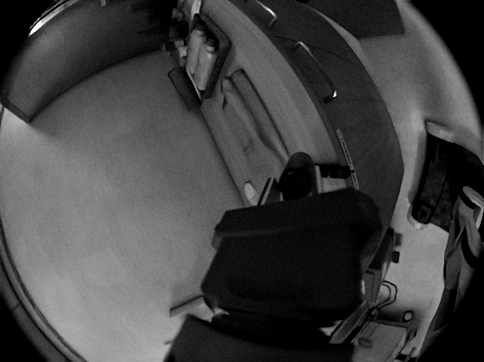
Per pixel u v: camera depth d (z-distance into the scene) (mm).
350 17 239
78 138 462
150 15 342
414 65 215
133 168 560
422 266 447
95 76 480
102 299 434
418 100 314
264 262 70
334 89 204
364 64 508
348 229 58
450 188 207
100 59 415
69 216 429
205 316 544
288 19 261
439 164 251
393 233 726
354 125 275
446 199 239
